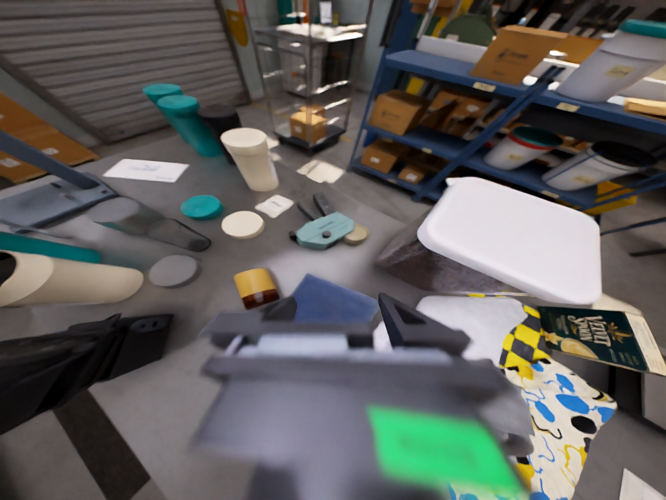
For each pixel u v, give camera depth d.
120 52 1.530
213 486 0.189
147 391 0.227
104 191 0.380
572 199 0.993
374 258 0.347
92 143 1.835
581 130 0.995
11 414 0.114
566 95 0.760
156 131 2.068
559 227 0.176
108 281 0.248
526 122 1.087
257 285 0.245
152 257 0.324
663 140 0.870
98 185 0.395
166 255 0.328
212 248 0.340
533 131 0.995
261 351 0.059
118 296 0.269
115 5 1.362
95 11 1.326
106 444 0.756
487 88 0.833
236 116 0.365
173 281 0.288
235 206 0.400
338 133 1.941
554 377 0.243
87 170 0.437
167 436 0.207
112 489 0.695
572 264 0.154
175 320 0.272
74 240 0.335
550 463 0.195
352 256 0.347
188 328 0.267
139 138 1.976
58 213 0.350
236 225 0.348
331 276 0.323
